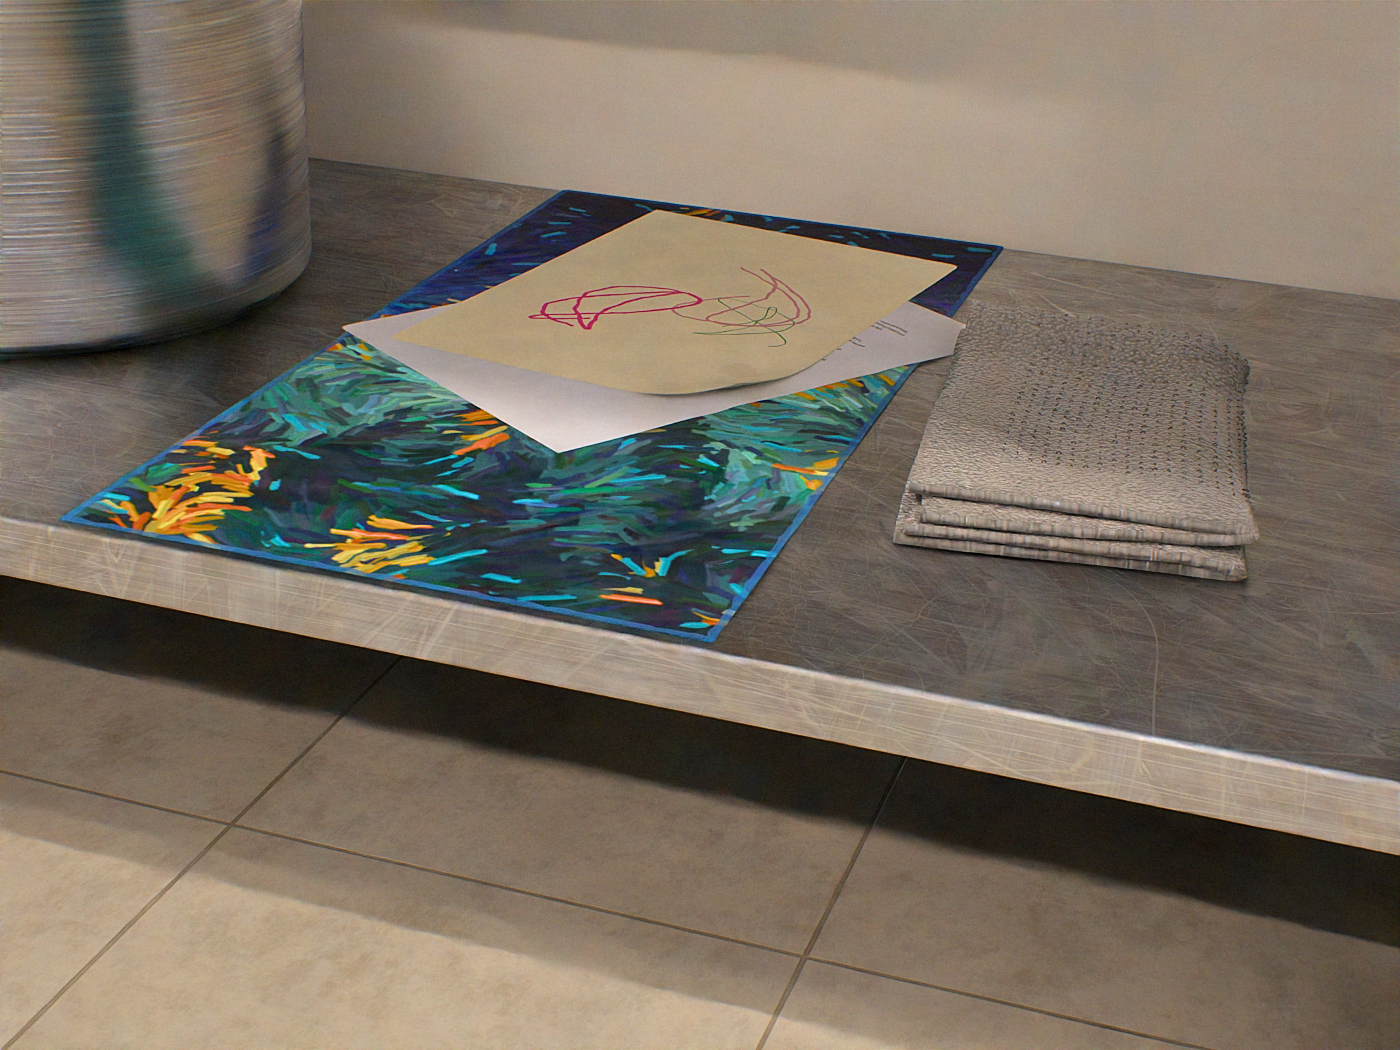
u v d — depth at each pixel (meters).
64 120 1.036
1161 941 1.006
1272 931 1.017
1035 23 1.306
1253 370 1.144
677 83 1.396
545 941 0.988
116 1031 0.917
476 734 1.157
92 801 1.082
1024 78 1.321
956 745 0.808
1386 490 1.000
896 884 1.041
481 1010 0.939
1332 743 0.781
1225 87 1.284
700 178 1.416
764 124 1.387
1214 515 0.912
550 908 1.012
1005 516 0.915
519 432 1.023
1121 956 0.994
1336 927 1.022
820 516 0.949
